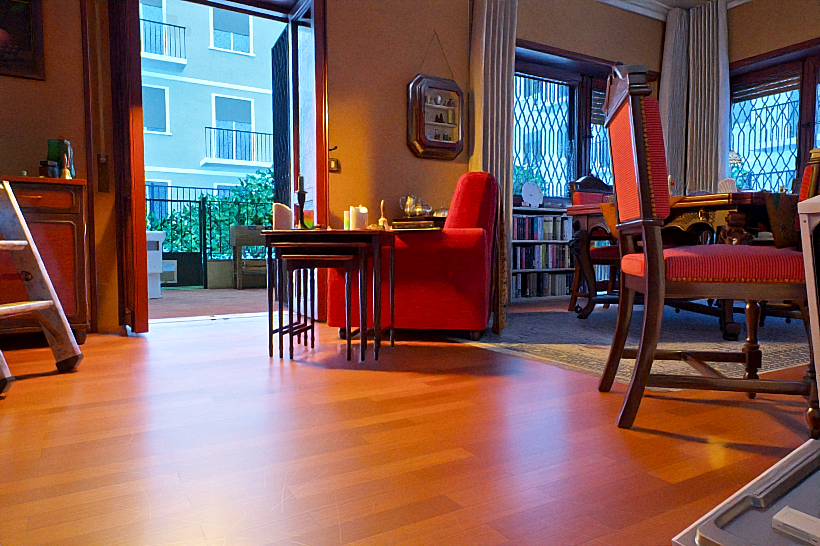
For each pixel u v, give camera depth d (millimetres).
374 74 4172
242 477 1226
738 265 1458
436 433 1507
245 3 3919
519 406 1760
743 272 1456
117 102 3530
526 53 5026
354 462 1307
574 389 1969
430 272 2912
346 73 4057
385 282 2958
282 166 4582
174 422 1612
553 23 5067
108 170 3527
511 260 4781
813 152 2835
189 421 1620
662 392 1926
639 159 1509
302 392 1933
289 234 2495
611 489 1164
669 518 1044
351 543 954
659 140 1496
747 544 843
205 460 1325
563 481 1202
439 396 1877
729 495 1141
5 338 3086
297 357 2542
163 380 2118
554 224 5331
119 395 1909
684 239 4609
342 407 1751
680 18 5718
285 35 4398
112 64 3521
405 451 1376
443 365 2364
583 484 1188
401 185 4327
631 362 2404
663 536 980
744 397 1874
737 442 1447
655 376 1533
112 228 3553
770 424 1594
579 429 1541
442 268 2899
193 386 2024
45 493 1159
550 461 1313
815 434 1452
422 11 4362
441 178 4515
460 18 4547
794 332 3247
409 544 950
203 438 1476
